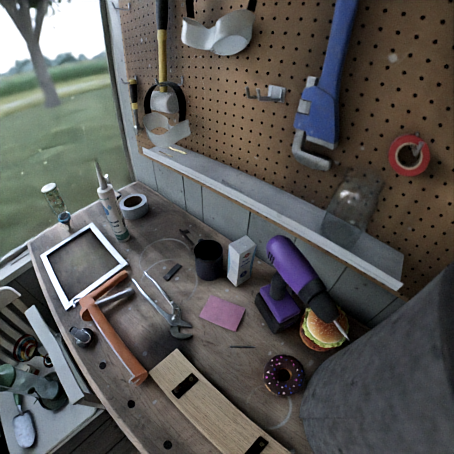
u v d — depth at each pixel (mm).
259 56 325
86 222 756
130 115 748
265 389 417
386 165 300
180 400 371
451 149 218
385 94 243
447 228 273
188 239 719
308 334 463
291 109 353
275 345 495
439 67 176
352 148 324
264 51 314
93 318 462
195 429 344
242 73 366
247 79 368
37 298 795
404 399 141
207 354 468
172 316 521
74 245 666
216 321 528
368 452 170
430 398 115
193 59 410
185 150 595
